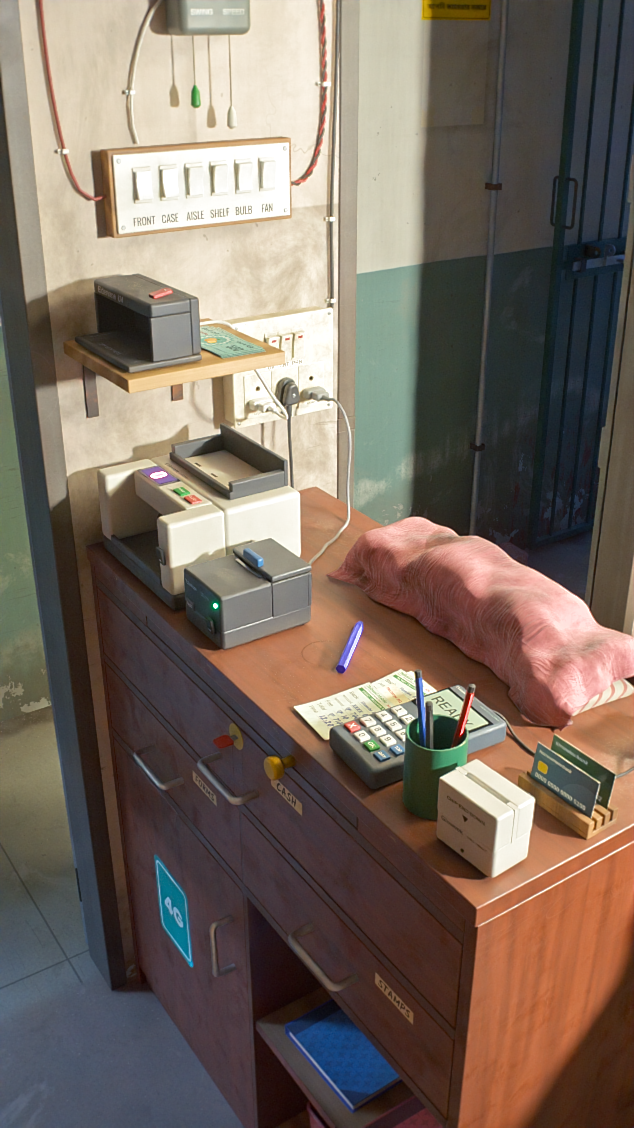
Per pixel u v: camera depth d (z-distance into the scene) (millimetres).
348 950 1266
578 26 3006
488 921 1021
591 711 1285
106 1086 1901
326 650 1411
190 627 1464
